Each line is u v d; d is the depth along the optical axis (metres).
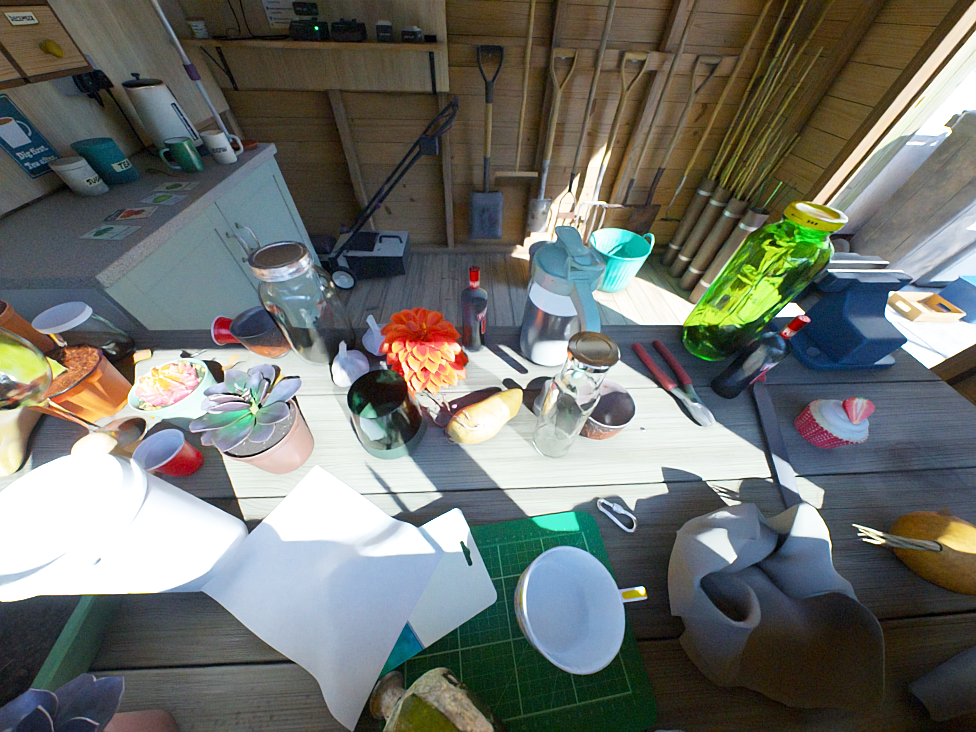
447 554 0.309
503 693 0.262
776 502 0.375
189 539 0.255
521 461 0.400
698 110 1.801
